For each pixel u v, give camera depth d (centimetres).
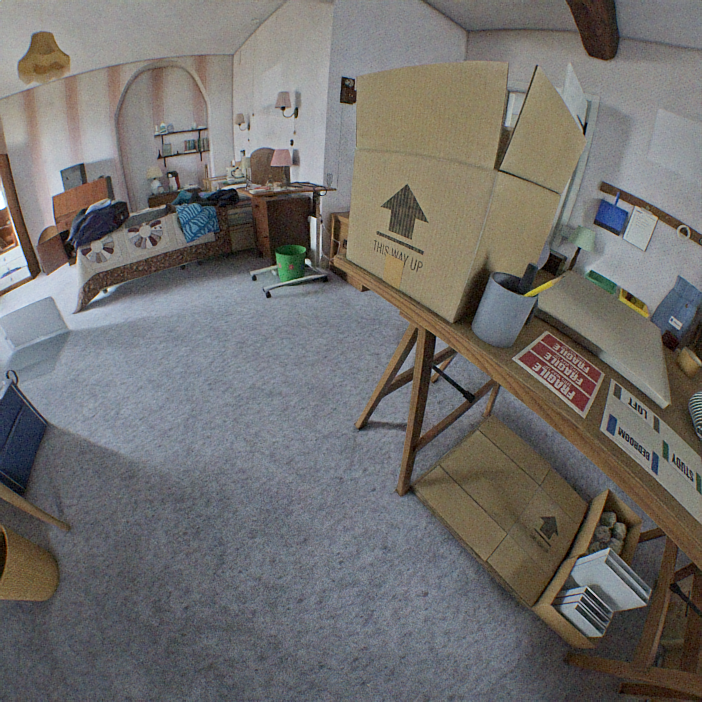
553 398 31.3
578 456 99.3
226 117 292.8
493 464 93.0
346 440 107.0
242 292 193.8
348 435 109.0
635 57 54.5
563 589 53.8
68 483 68.9
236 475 90.2
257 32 170.0
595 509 70.7
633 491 20.2
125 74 167.9
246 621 51.4
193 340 147.5
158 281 204.4
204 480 86.5
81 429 90.0
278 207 194.6
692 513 13.3
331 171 183.5
